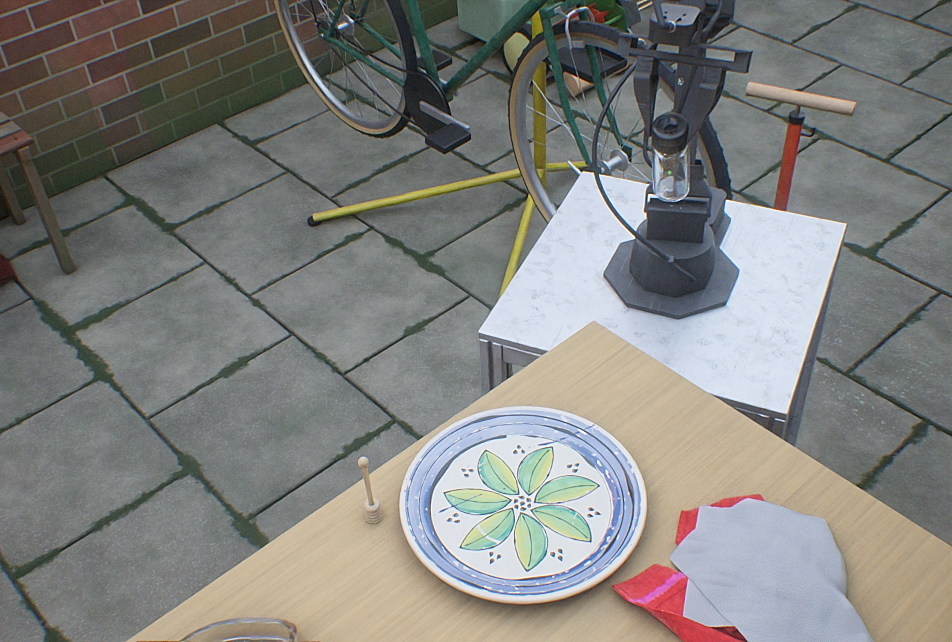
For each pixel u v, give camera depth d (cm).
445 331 279.2
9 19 302.6
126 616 218.5
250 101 373.1
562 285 170.0
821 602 111.8
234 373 271.4
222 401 264.1
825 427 246.6
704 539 119.9
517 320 164.2
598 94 244.4
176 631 117.9
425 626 116.6
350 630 116.8
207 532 233.6
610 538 122.2
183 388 268.5
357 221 318.8
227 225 320.9
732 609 113.4
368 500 125.8
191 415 261.0
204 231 319.2
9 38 305.2
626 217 182.8
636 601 116.3
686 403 139.7
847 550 121.0
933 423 245.6
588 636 114.6
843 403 252.0
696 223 160.6
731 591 114.8
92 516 238.8
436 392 262.3
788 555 116.1
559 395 142.1
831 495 127.0
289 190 333.3
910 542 121.4
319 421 257.1
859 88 360.8
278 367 272.3
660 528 124.8
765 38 391.3
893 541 121.6
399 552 124.3
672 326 161.2
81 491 244.6
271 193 332.6
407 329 280.5
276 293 295.1
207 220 323.5
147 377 272.3
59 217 329.2
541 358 147.7
